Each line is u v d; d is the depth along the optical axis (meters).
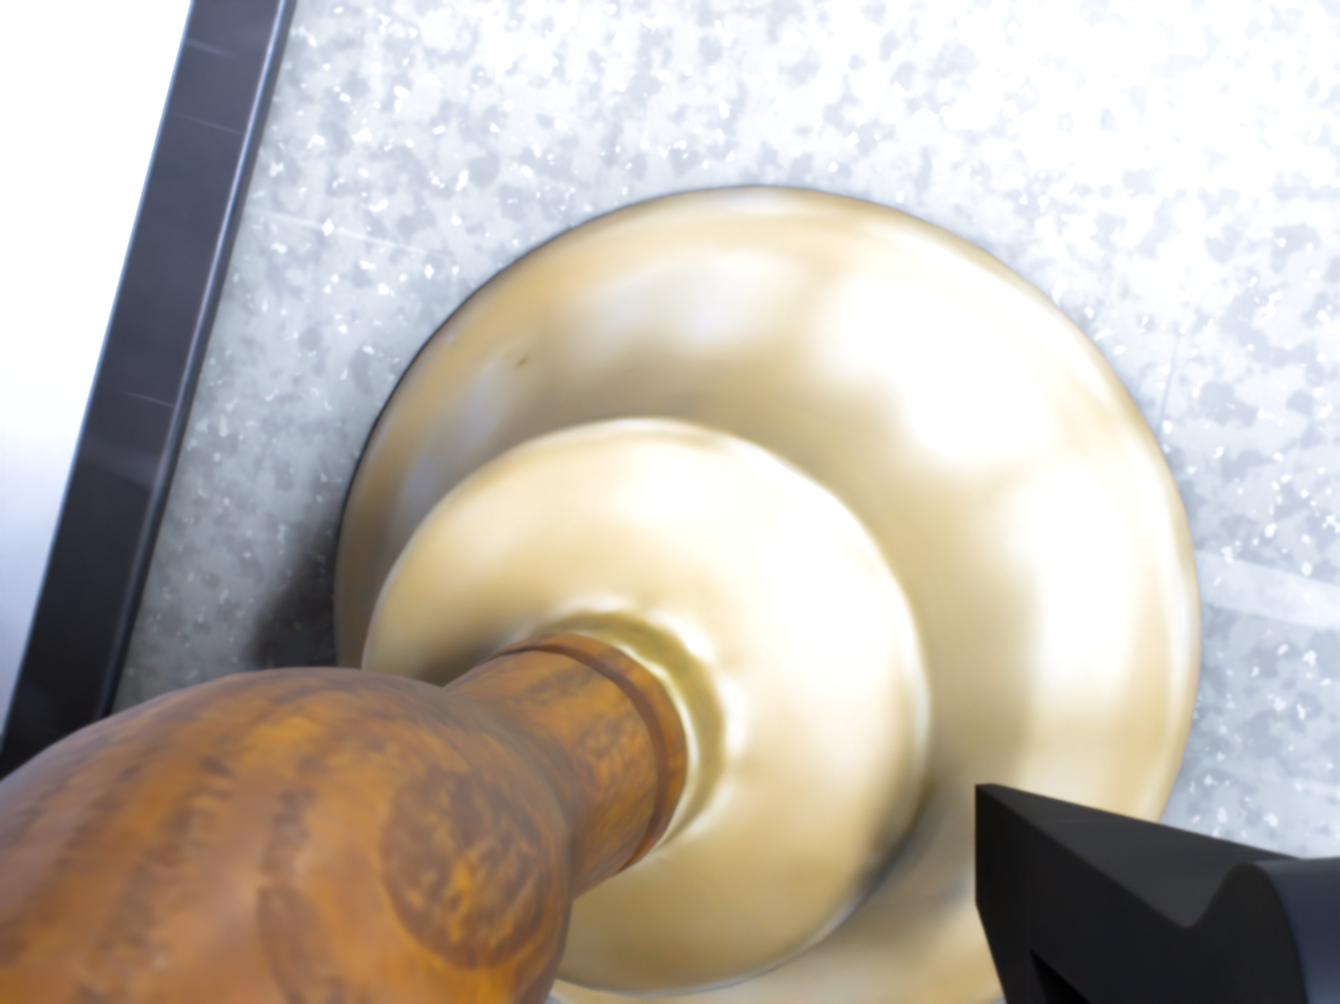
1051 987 0.185
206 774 0.107
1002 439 0.223
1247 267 0.234
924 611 0.194
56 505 0.253
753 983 0.228
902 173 0.239
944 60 0.237
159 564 0.256
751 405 0.204
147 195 0.250
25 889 0.098
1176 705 0.232
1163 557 0.230
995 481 0.219
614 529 0.188
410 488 0.237
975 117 0.237
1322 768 0.236
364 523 0.243
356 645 0.244
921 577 0.197
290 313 0.252
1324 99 0.231
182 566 0.256
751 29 0.241
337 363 0.251
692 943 0.191
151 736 0.110
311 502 0.253
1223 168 0.233
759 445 0.192
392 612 0.195
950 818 0.209
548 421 0.207
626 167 0.244
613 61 0.243
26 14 0.250
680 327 0.223
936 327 0.228
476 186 0.247
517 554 0.190
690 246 0.234
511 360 0.234
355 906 0.106
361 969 0.105
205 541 0.255
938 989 0.235
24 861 0.100
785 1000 0.233
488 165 0.247
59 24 0.249
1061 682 0.222
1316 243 0.232
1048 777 0.223
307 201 0.250
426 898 0.110
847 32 0.239
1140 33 0.234
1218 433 0.235
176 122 0.249
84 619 0.255
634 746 0.163
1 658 0.255
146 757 0.108
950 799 0.205
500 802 0.123
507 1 0.245
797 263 0.231
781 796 0.186
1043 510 0.222
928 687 0.191
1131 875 0.165
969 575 0.208
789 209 0.235
